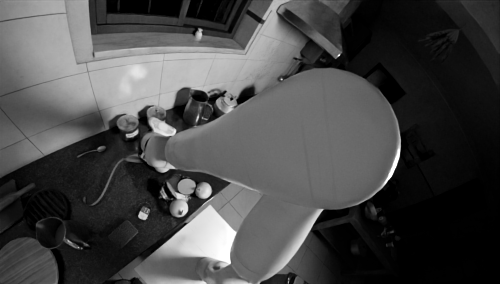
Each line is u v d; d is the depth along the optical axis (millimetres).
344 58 820
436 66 1553
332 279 1713
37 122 288
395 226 3528
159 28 520
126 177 554
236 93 1308
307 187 79
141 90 592
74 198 395
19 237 213
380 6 1603
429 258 2890
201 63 733
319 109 65
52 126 346
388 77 2404
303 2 701
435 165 2303
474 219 1883
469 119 1462
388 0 1334
